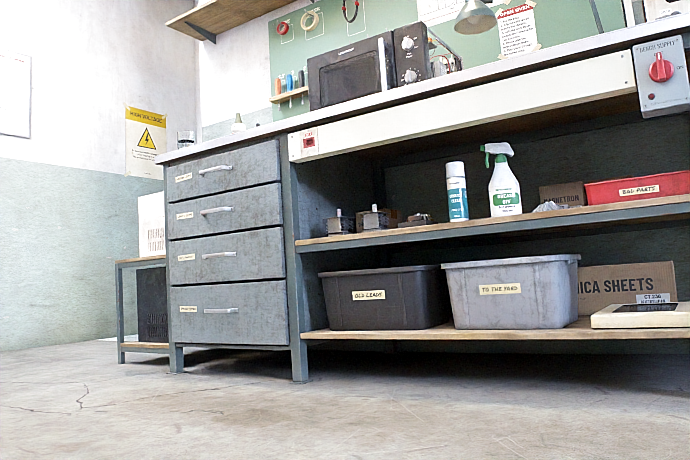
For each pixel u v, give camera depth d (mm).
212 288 2000
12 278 3456
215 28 3054
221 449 1093
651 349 1833
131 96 4417
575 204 1743
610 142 1943
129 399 1655
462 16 1858
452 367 1888
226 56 3086
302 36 2758
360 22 2563
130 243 4265
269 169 1873
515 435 1058
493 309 1506
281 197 1860
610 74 1284
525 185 2109
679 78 1196
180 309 2094
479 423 1164
